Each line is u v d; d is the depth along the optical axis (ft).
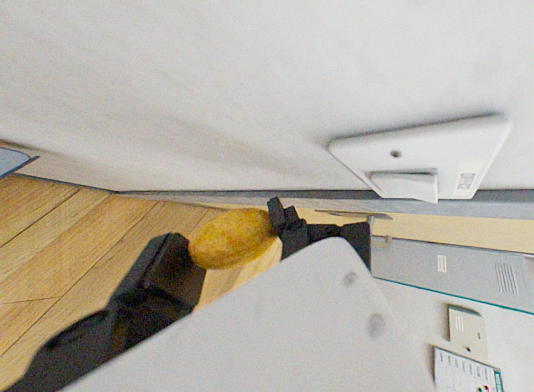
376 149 0.208
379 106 0.173
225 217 0.270
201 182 0.655
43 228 1.271
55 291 1.303
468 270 3.676
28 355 1.211
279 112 0.202
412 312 5.607
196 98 0.196
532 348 4.329
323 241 0.223
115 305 0.175
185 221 1.979
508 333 4.616
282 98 0.179
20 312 1.193
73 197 1.379
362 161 0.245
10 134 0.399
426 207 0.438
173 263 0.223
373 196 0.444
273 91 0.172
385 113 0.181
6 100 0.254
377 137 0.200
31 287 1.227
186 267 0.240
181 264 0.234
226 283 2.331
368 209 0.576
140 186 0.989
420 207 0.447
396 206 0.473
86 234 1.424
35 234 1.245
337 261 0.191
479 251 3.805
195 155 0.378
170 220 1.869
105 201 1.510
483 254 3.749
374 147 0.205
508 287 3.297
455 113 0.169
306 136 0.245
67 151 0.477
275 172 0.422
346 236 0.283
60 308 1.317
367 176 0.301
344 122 0.204
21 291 1.198
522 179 0.289
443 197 0.363
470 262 3.747
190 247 0.243
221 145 0.310
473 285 3.499
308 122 0.213
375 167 0.259
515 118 0.166
